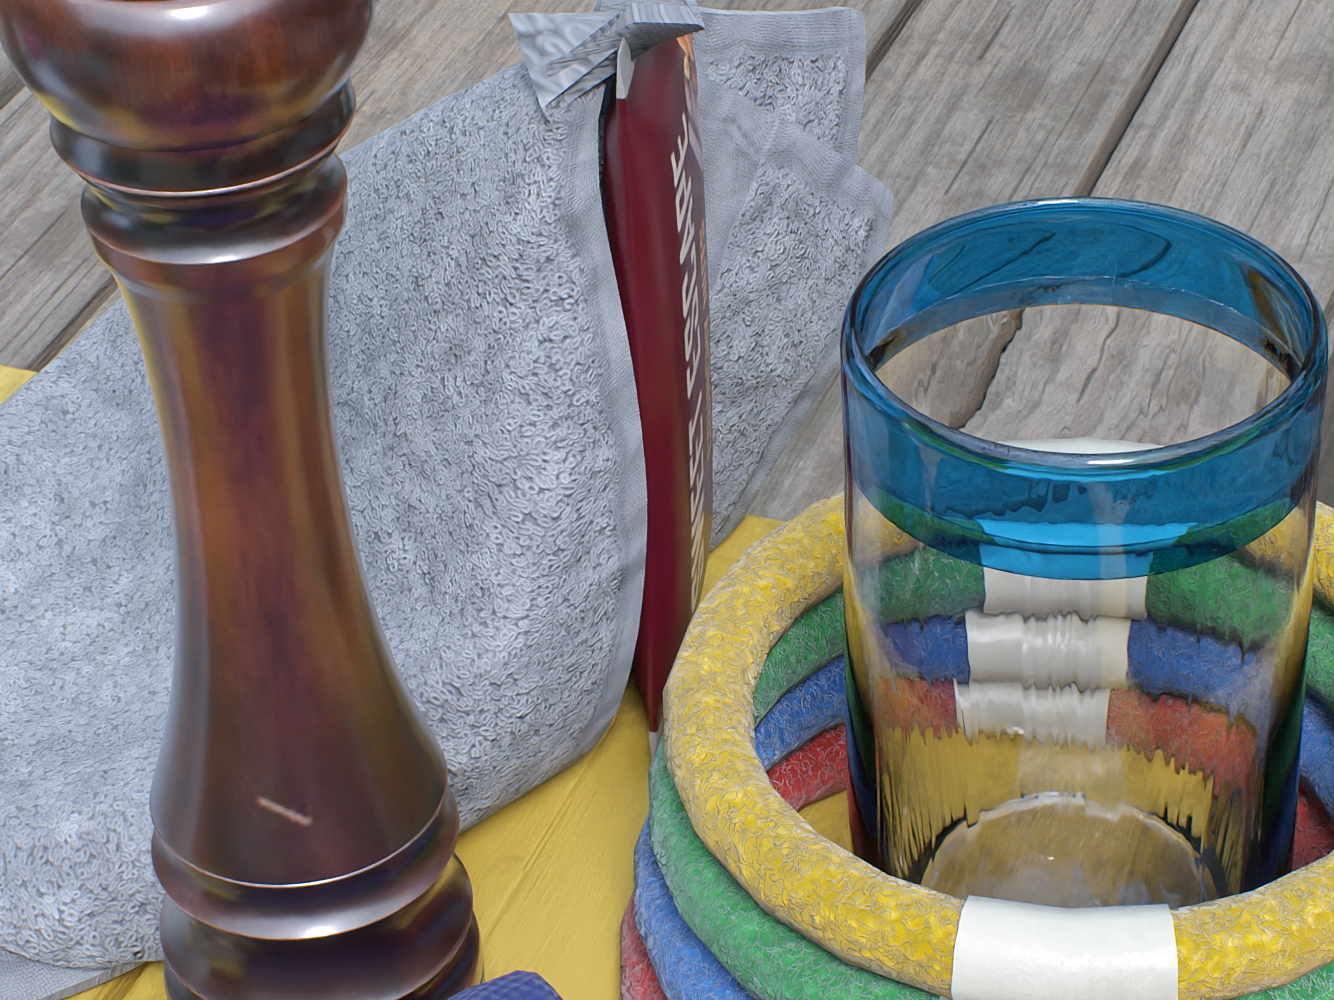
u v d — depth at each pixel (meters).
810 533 0.677
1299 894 0.594
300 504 0.582
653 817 0.651
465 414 0.668
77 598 0.751
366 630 0.605
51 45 0.519
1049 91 1.441
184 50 0.514
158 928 0.676
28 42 0.522
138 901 0.674
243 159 0.532
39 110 1.463
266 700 0.599
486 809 0.693
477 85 0.671
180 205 0.537
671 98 0.661
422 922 0.634
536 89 0.643
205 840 0.614
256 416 0.568
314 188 0.550
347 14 0.527
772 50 0.732
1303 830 0.689
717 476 0.766
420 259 0.677
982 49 1.469
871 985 0.608
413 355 0.680
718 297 0.737
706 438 0.722
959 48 1.470
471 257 0.663
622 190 0.652
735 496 0.776
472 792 0.683
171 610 0.737
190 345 0.559
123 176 0.534
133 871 0.673
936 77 1.453
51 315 1.344
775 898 0.607
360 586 0.602
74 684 0.732
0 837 0.683
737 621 0.658
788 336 0.759
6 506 0.768
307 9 0.520
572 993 0.683
